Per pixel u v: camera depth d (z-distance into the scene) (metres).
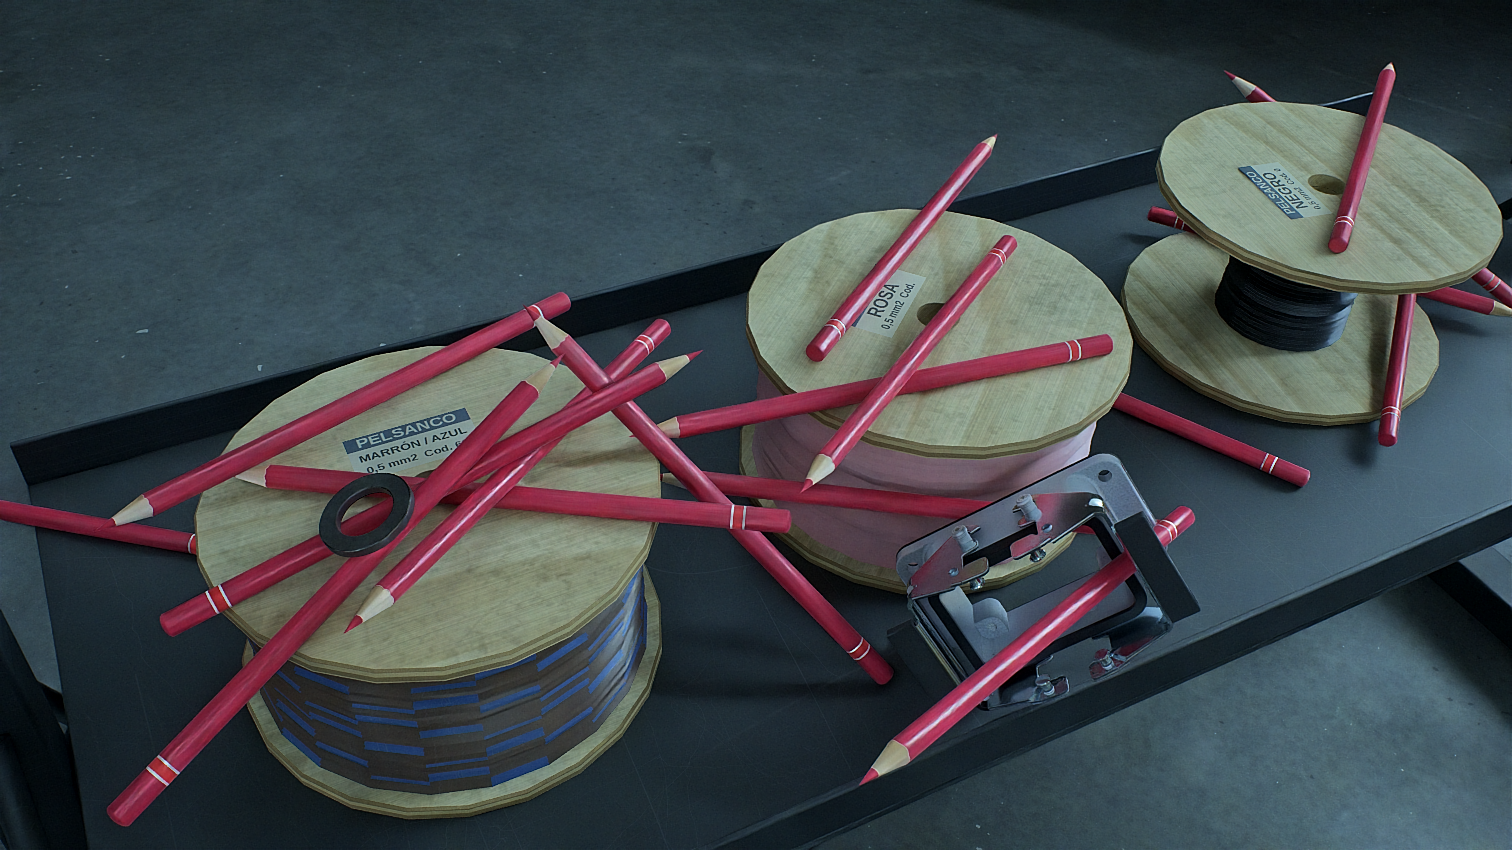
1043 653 0.439
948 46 1.303
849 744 0.443
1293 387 0.579
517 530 0.406
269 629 0.375
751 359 0.586
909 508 0.452
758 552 0.441
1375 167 0.584
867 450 0.460
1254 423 0.570
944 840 0.676
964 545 0.430
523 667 0.391
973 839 0.677
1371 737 0.733
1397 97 1.268
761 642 0.473
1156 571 0.406
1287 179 0.573
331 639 0.373
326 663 0.368
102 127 1.129
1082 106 1.229
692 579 0.493
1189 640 0.455
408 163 1.109
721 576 0.494
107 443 0.516
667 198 1.088
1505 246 0.677
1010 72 1.270
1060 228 0.671
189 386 0.898
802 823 0.406
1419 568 0.507
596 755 0.433
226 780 0.423
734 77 1.240
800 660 0.468
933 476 0.459
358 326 0.952
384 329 0.951
